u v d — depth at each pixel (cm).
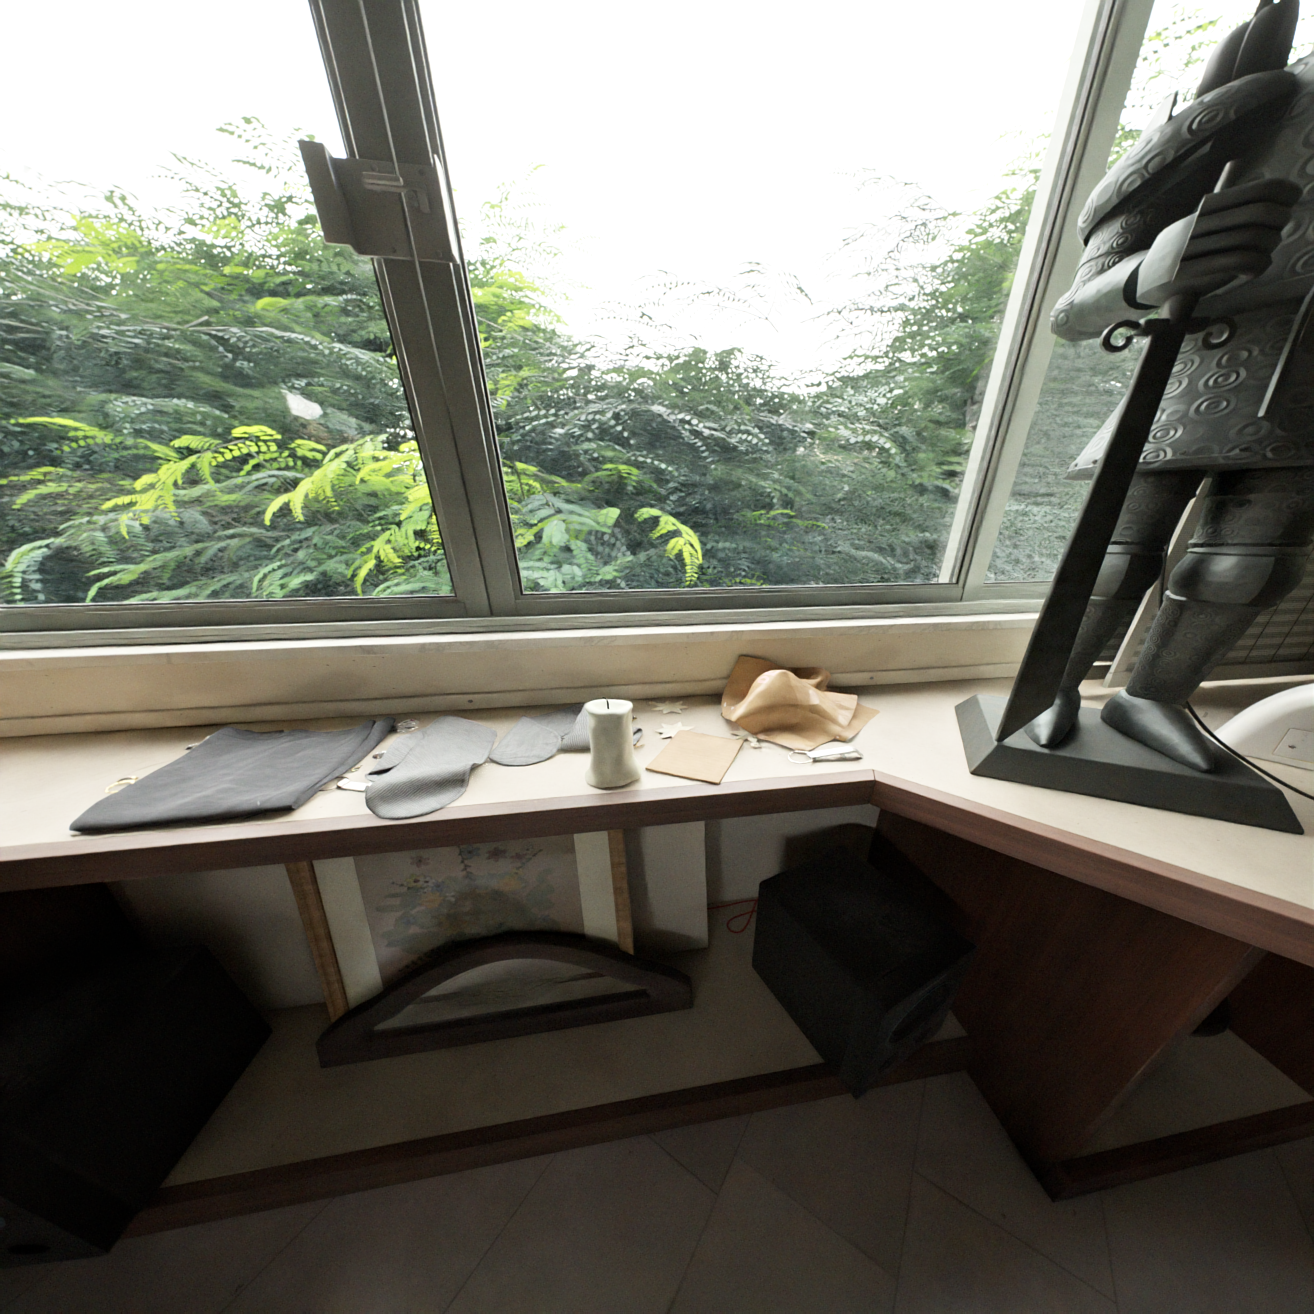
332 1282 52.8
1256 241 27.4
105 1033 51.1
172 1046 57.2
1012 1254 54.6
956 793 45.2
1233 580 39.1
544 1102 63.5
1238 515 38.7
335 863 64.9
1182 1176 61.1
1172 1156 57.8
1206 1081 65.6
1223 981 39.6
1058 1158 57.3
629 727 45.4
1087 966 51.5
